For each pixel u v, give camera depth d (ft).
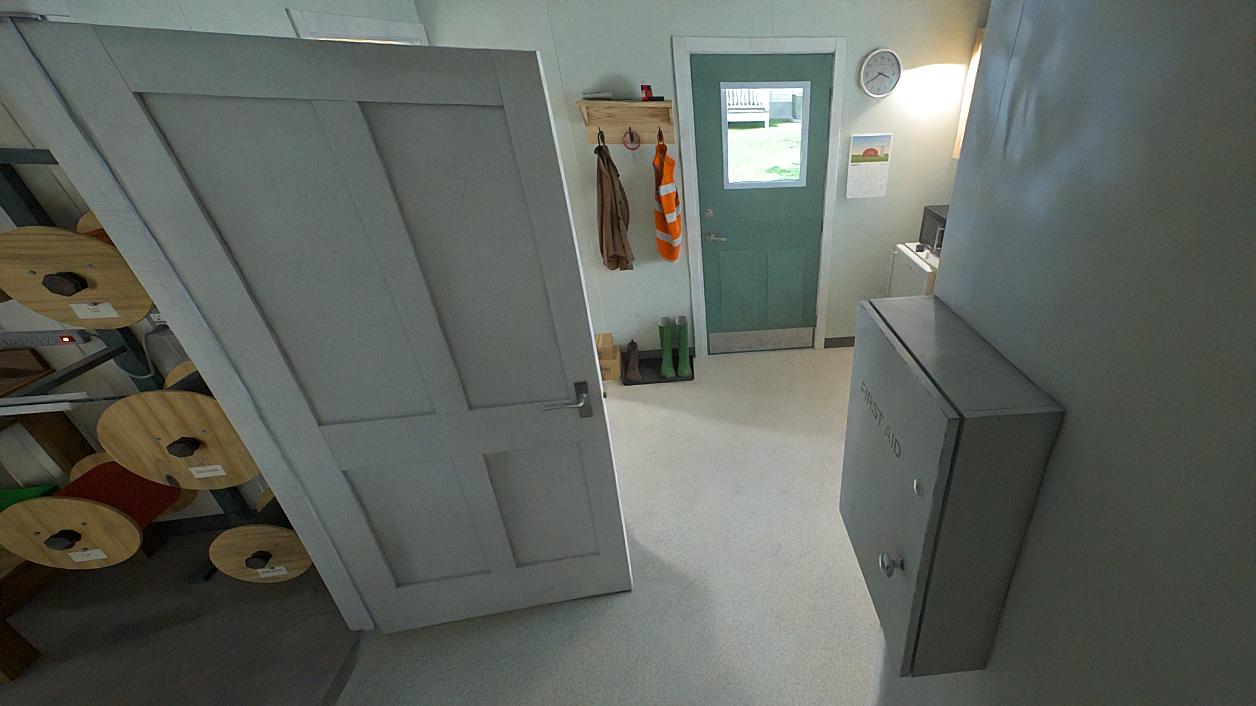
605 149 10.301
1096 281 1.882
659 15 9.736
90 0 4.394
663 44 9.946
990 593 2.557
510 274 5.211
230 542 6.951
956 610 2.588
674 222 10.947
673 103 10.418
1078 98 1.928
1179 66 1.569
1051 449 2.154
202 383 6.329
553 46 9.751
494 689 6.544
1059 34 2.011
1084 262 1.929
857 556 3.376
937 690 3.492
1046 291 2.129
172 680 6.866
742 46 10.090
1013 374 2.287
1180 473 1.637
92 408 7.625
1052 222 2.076
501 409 5.860
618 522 6.926
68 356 7.273
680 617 7.227
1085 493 2.014
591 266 11.740
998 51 2.369
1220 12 1.463
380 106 4.431
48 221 6.499
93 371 7.398
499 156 4.710
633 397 11.700
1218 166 1.473
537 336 5.562
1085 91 1.896
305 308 5.096
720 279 12.289
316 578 7.946
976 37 10.550
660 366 12.826
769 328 13.117
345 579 6.766
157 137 4.321
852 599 7.448
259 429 5.668
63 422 7.480
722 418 11.011
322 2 6.941
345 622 7.352
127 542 6.745
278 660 6.981
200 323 5.099
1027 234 2.222
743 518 8.673
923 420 2.234
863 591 7.555
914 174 11.759
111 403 7.625
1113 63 1.782
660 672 6.637
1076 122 1.939
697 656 6.790
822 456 9.979
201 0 5.294
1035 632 2.402
